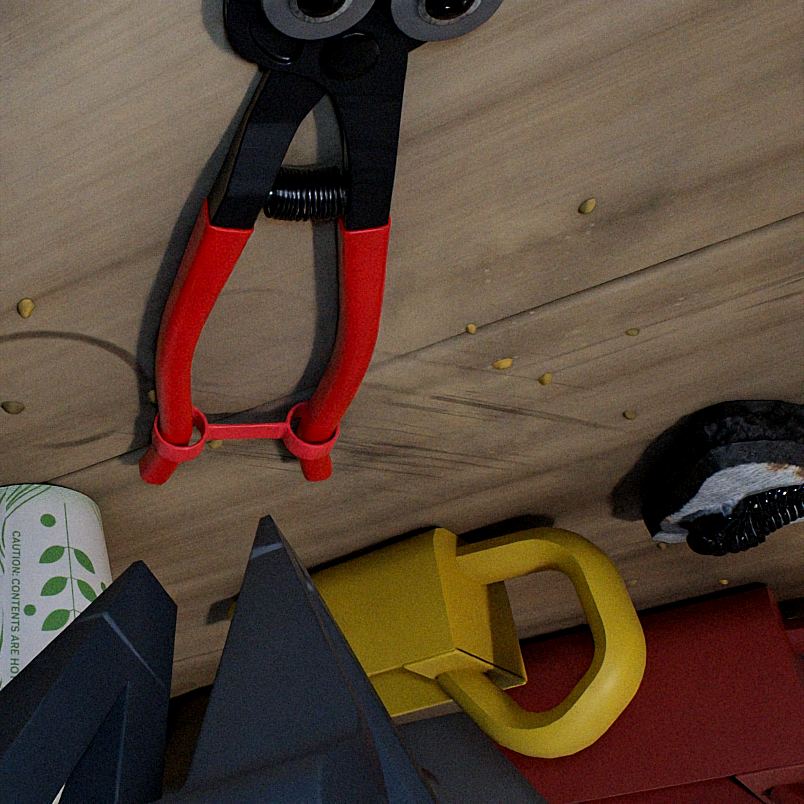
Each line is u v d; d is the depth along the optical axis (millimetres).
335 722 108
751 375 373
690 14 242
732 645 522
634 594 542
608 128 270
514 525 465
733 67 256
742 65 255
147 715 162
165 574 487
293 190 267
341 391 341
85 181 275
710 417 387
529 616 560
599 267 317
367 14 227
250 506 435
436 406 378
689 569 518
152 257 302
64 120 258
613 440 406
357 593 465
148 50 242
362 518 450
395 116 250
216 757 114
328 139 268
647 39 247
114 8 232
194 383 357
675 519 411
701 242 310
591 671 412
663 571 518
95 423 374
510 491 437
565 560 432
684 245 311
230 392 363
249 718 117
